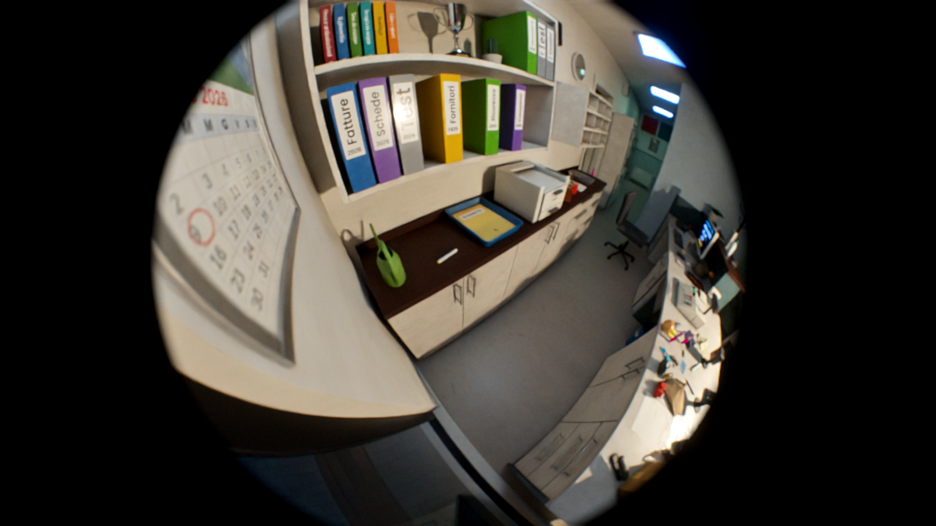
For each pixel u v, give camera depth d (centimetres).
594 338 129.3
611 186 240.3
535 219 102.8
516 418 95.8
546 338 138.2
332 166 41.4
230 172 8.8
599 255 201.9
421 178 92.2
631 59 77.0
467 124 68.1
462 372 125.5
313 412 14.3
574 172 170.8
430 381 121.2
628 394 48.1
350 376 21.6
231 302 6.8
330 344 21.7
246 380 6.4
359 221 85.7
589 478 23.3
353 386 20.3
